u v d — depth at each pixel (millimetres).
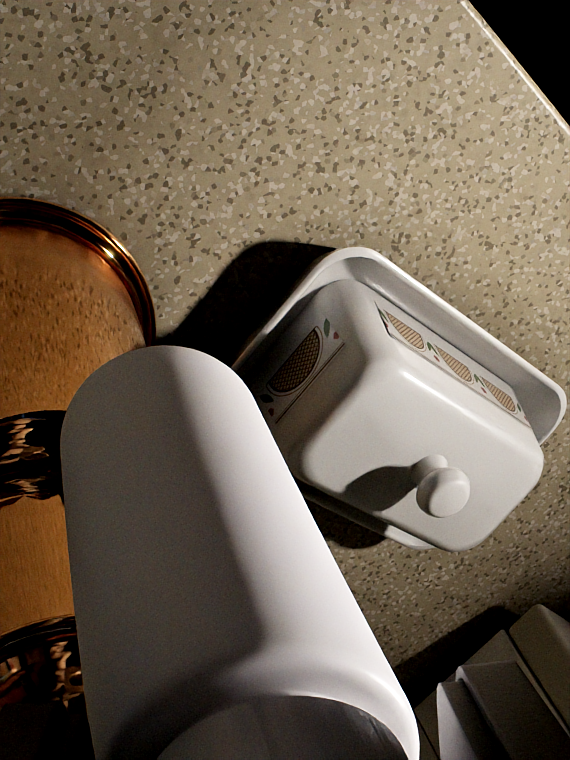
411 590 612
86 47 354
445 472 457
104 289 374
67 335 326
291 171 426
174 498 116
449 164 460
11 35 337
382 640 626
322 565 114
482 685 92
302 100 409
